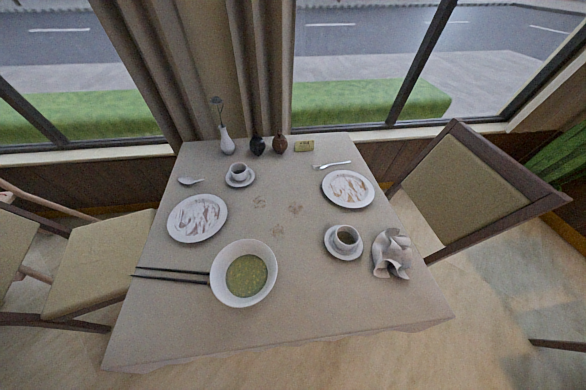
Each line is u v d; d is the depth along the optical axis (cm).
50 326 77.0
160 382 92.8
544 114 119.5
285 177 76.8
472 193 67.8
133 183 133.0
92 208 148.4
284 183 74.7
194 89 86.1
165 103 86.8
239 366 96.6
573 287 120.8
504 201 59.3
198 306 47.7
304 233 60.8
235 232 61.0
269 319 46.0
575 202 135.5
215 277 46.2
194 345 42.8
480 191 65.4
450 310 47.3
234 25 69.4
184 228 61.0
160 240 59.1
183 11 70.2
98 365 96.7
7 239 71.6
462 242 71.2
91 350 100.4
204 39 77.1
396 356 99.2
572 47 105.6
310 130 127.2
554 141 118.8
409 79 109.0
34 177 119.4
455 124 74.1
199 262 54.8
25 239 76.7
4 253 69.4
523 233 145.1
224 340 43.4
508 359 98.6
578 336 104.8
